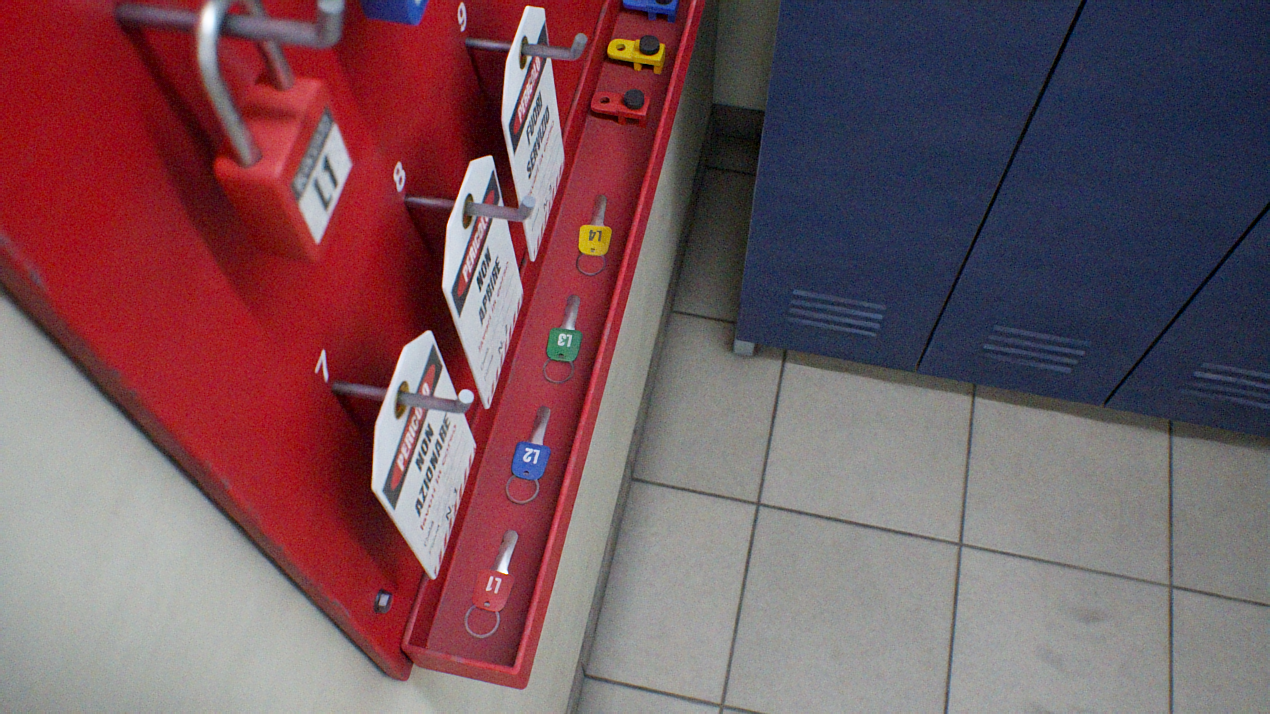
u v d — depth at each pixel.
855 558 1.779
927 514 1.813
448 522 0.561
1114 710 1.667
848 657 1.707
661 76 0.873
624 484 1.757
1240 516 1.806
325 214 0.327
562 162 0.670
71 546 0.320
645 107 0.838
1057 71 1.188
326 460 0.465
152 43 0.290
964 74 1.220
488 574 0.686
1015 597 1.748
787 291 1.683
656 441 1.877
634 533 1.802
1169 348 1.598
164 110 0.301
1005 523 1.804
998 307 1.600
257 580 0.453
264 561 0.456
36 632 0.312
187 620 0.399
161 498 0.365
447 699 0.834
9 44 0.239
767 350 1.956
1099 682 1.686
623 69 0.877
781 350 1.955
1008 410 1.898
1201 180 1.285
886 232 1.501
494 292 0.570
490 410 0.721
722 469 1.852
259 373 0.388
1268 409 1.684
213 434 0.363
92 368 0.303
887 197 1.435
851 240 1.534
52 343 0.295
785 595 1.752
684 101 1.647
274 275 0.385
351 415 0.484
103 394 0.322
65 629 0.325
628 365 1.569
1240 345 1.555
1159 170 1.286
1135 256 1.432
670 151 1.590
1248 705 1.669
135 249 0.300
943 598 1.748
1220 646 1.710
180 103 0.308
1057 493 1.827
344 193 0.339
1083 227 1.404
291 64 0.369
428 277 0.555
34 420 0.293
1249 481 1.834
